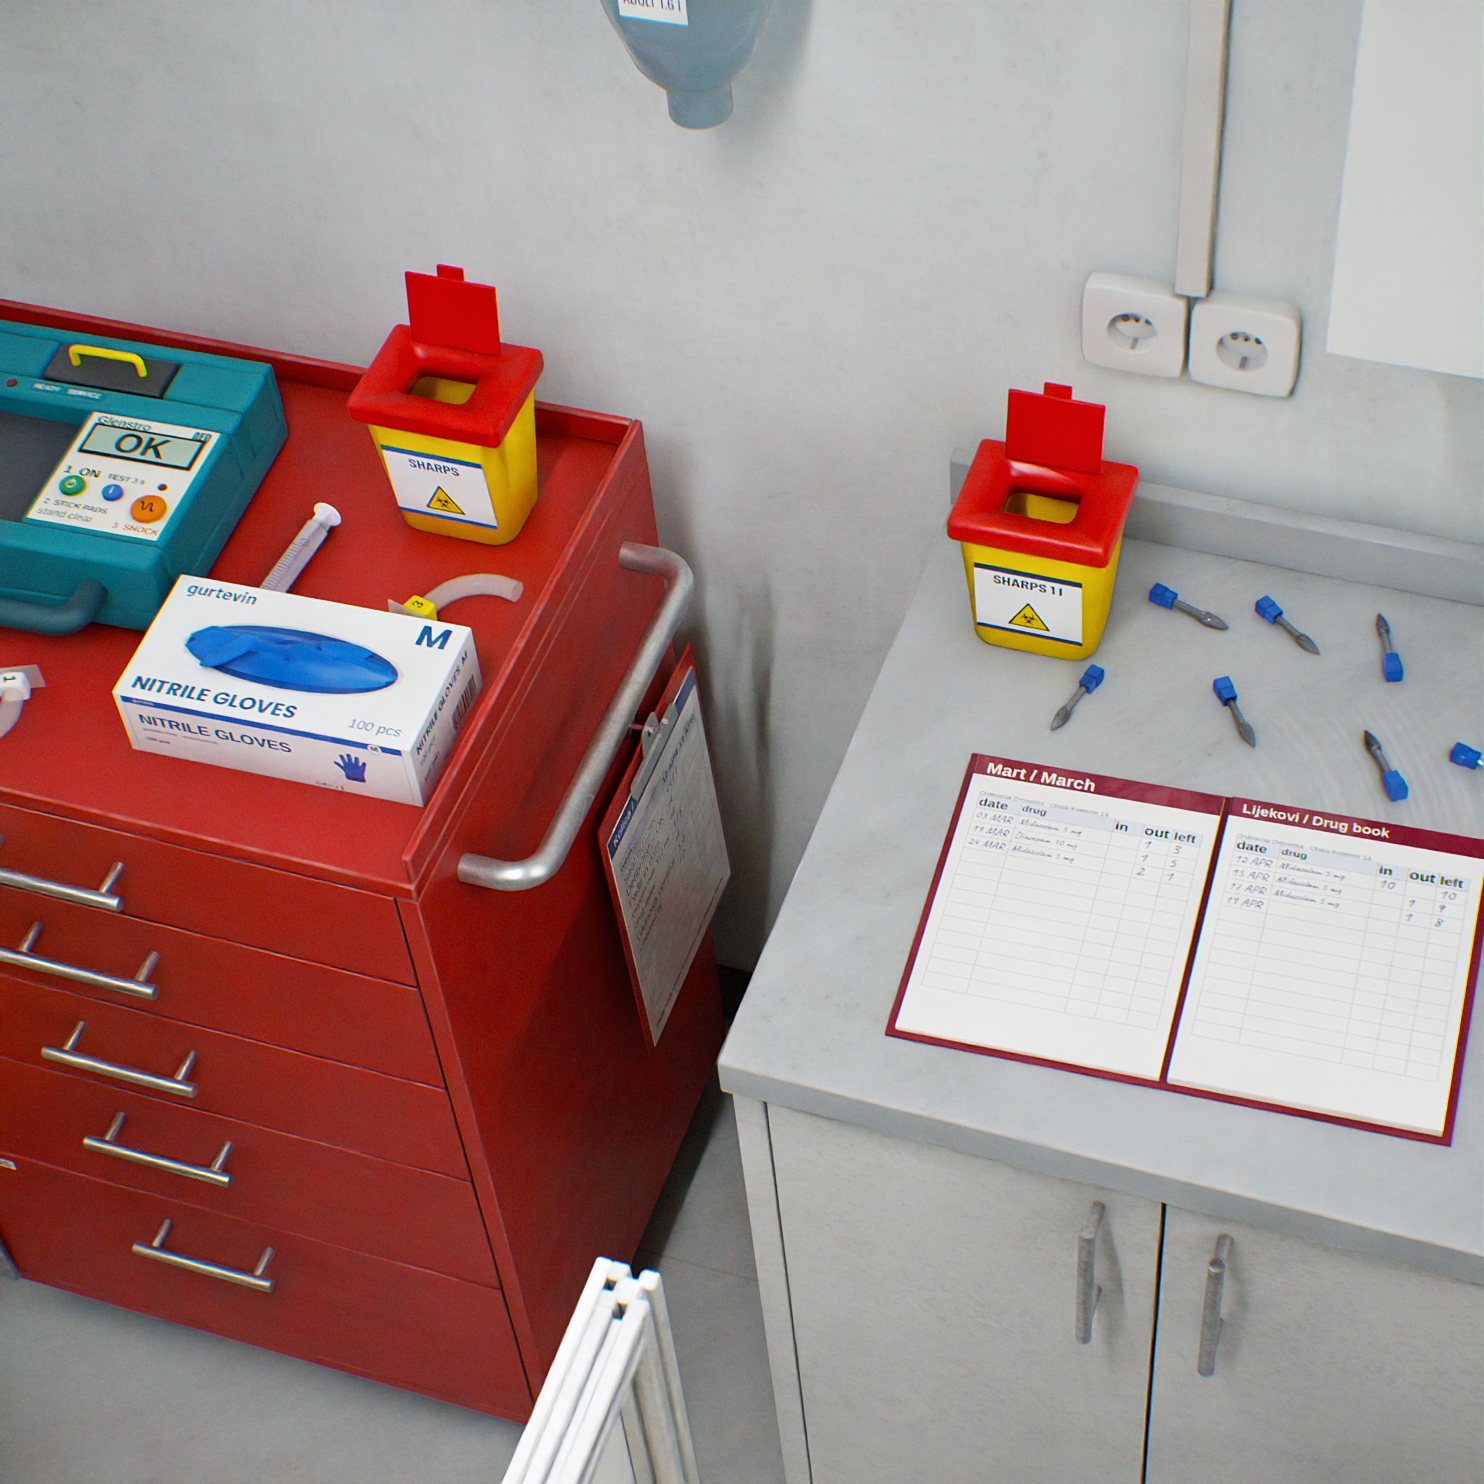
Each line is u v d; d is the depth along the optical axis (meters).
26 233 2.554
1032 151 2.109
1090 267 2.174
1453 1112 1.949
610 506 2.282
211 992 2.268
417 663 2.102
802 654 2.638
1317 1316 2.047
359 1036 2.241
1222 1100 1.968
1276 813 2.116
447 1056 2.219
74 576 2.192
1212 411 2.243
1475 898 2.054
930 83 2.093
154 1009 2.322
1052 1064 1.996
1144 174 2.090
